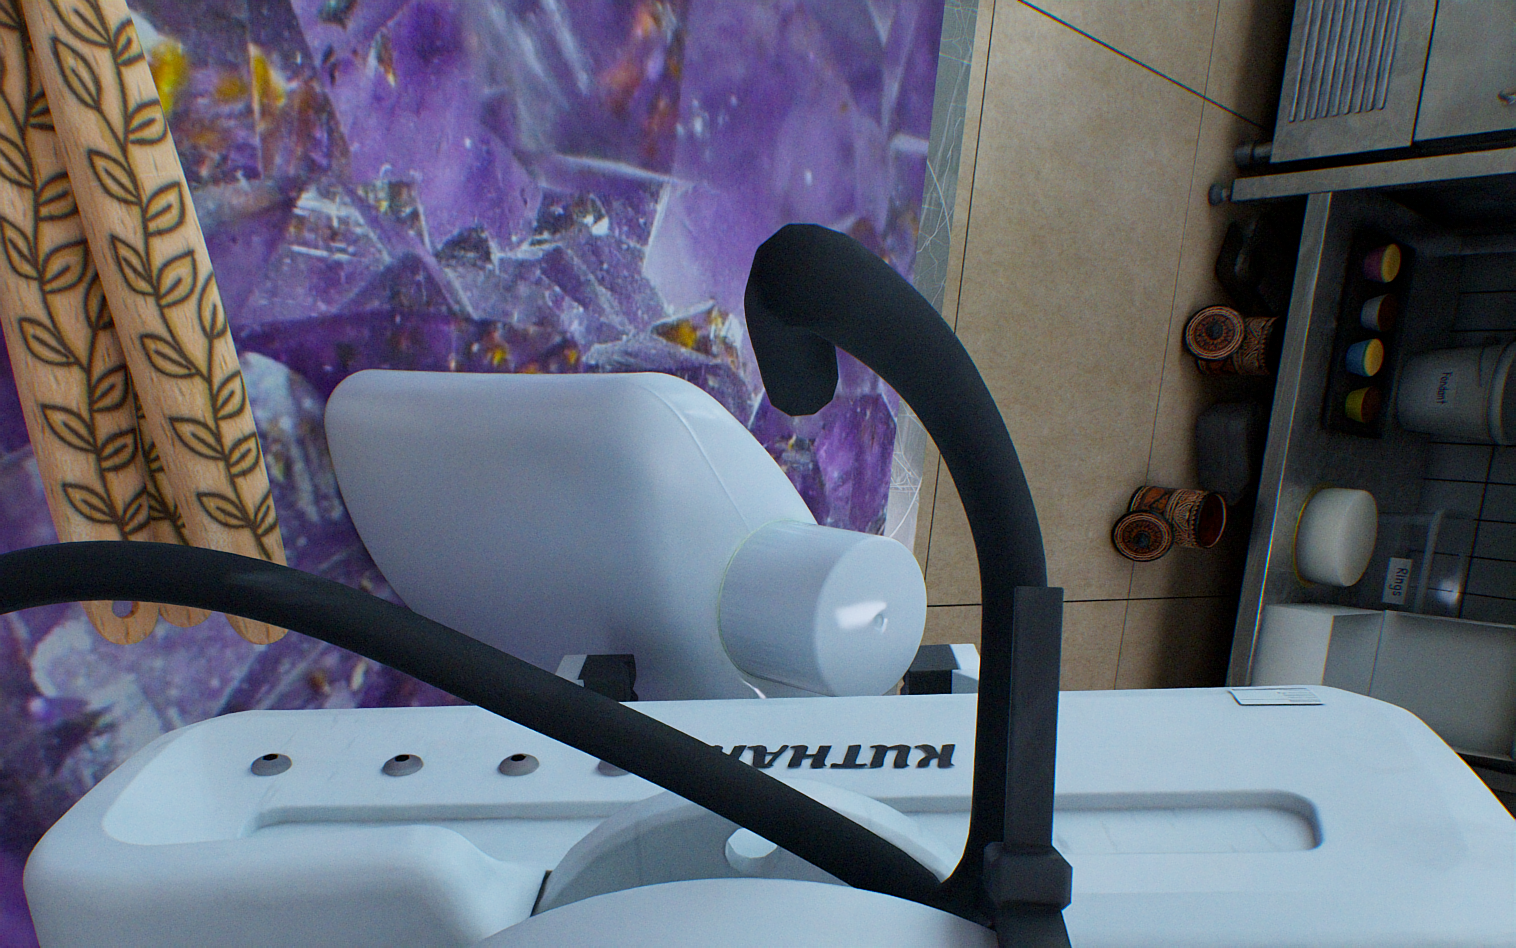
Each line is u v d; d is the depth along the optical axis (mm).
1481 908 131
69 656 294
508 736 188
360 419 298
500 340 354
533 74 344
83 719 299
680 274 392
